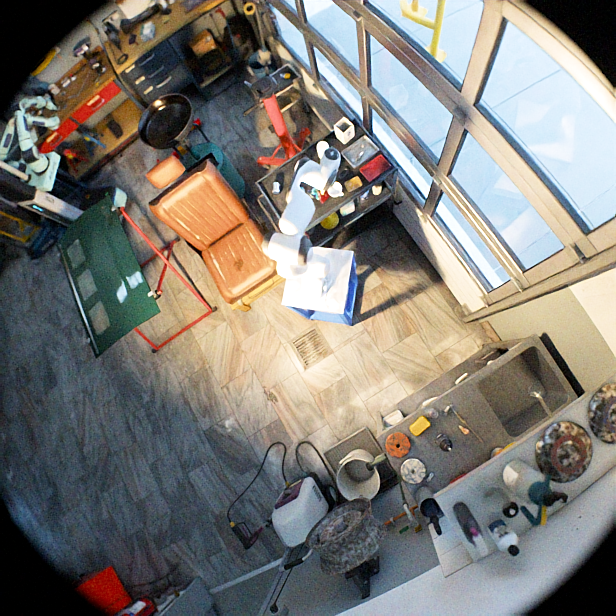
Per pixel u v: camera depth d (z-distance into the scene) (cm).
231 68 339.4
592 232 96.1
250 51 323.0
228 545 264.7
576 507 103.1
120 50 253.7
